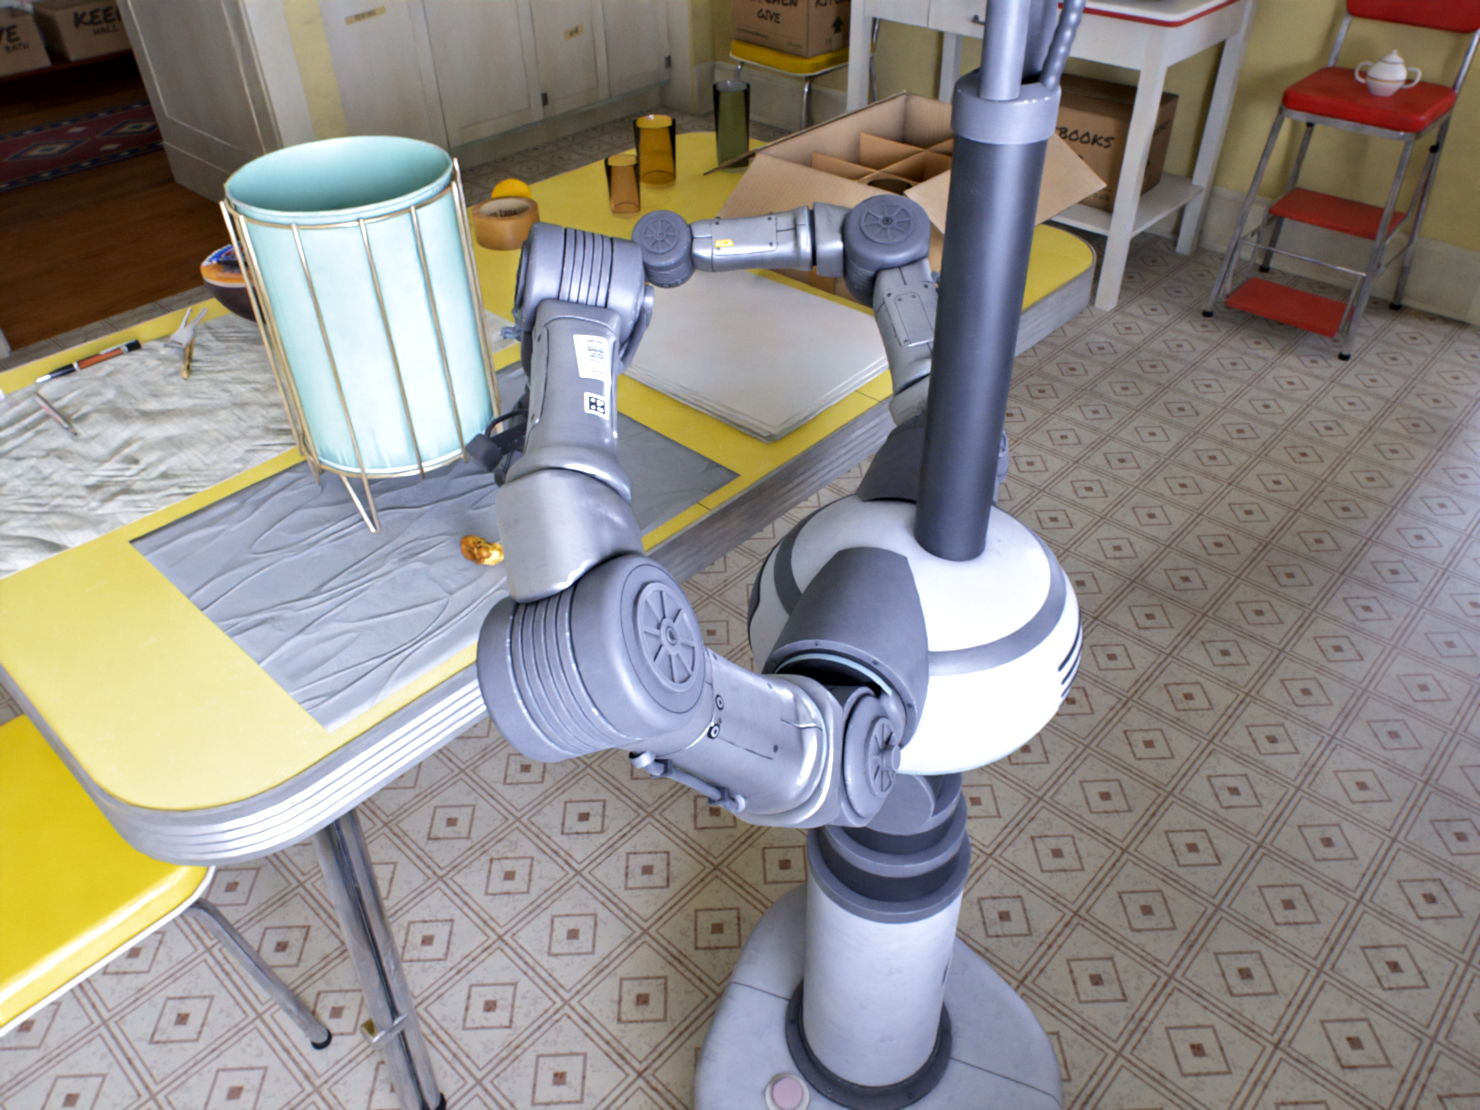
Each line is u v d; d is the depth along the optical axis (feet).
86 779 3.016
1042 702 2.567
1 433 4.393
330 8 11.453
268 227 3.187
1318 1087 4.787
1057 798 6.017
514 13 13.041
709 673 1.857
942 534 2.540
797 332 4.815
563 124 14.474
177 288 11.152
